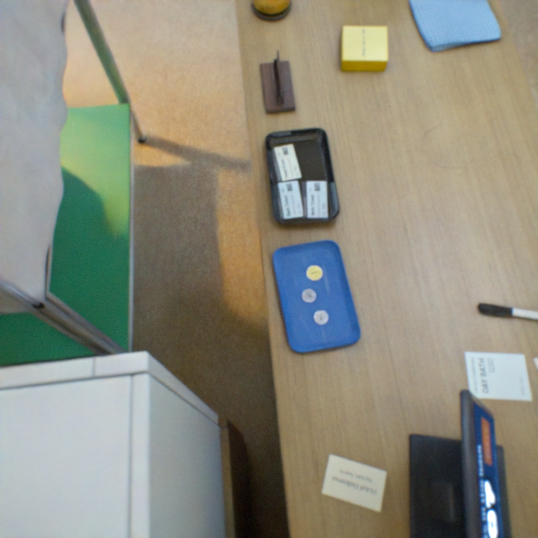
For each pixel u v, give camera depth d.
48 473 0.445
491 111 1.012
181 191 1.885
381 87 1.043
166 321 1.694
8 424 0.461
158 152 1.954
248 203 1.858
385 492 0.757
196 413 0.736
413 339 0.842
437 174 0.961
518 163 0.965
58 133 1.017
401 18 1.112
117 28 2.199
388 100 1.030
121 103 1.759
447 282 0.879
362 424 0.794
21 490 0.440
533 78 2.034
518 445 0.778
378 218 0.930
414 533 0.727
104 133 1.714
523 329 0.844
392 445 0.781
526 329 0.844
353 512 0.749
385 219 0.928
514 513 0.744
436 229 0.918
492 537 0.606
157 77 2.093
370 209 0.937
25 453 0.451
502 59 1.060
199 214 1.846
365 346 0.840
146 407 0.463
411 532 0.729
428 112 1.016
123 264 1.529
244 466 1.383
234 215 1.841
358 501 0.751
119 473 0.443
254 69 1.071
